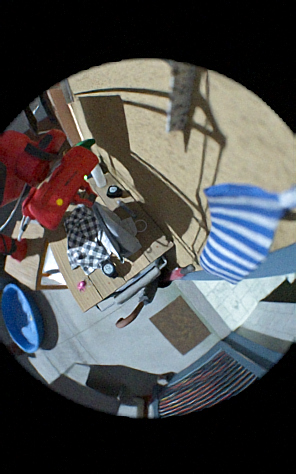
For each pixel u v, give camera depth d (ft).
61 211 0.669
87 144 1.278
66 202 0.692
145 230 1.774
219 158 0.453
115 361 3.110
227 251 0.601
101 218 1.062
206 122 0.360
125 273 1.602
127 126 0.790
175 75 0.184
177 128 0.457
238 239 0.511
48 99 1.614
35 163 0.479
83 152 0.753
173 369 2.976
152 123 0.593
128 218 1.825
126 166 1.393
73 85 0.652
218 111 0.277
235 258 0.548
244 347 2.173
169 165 0.791
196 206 0.857
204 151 0.493
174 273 2.057
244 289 3.819
